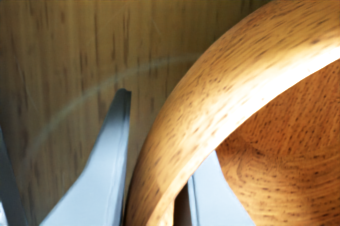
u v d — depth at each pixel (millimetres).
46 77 223
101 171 179
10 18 209
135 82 234
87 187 175
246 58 182
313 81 244
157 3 221
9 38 212
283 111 247
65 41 218
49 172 241
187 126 181
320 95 249
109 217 170
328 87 248
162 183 181
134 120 241
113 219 171
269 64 176
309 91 246
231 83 179
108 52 225
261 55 179
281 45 179
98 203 172
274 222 259
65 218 168
